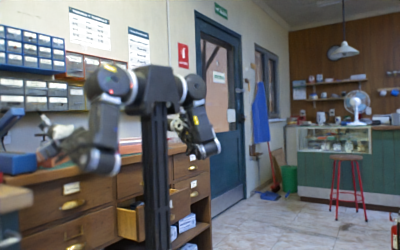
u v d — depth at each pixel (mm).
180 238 1773
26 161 957
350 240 2360
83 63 1536
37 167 1071
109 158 706
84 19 1666
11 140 1324
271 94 4496
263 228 2675
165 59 2295
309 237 2445
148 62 2122
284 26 5225
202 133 975
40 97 1296
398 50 4588
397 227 1768
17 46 1218
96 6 1741
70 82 1583
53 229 1040
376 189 3000
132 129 1972
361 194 2770
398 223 1782
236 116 3524
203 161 1932
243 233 2578
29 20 1404
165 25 2305
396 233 1803
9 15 1328
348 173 3136
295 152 5001
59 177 1045
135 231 1247
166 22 2317
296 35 5426
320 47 5208
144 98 824
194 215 1955
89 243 1167
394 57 4620
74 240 1110
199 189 1882
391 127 2884
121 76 784
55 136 835
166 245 902
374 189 3010
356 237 2412
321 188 3288
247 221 2866
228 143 3313
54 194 1046
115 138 728
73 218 1113
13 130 1332
